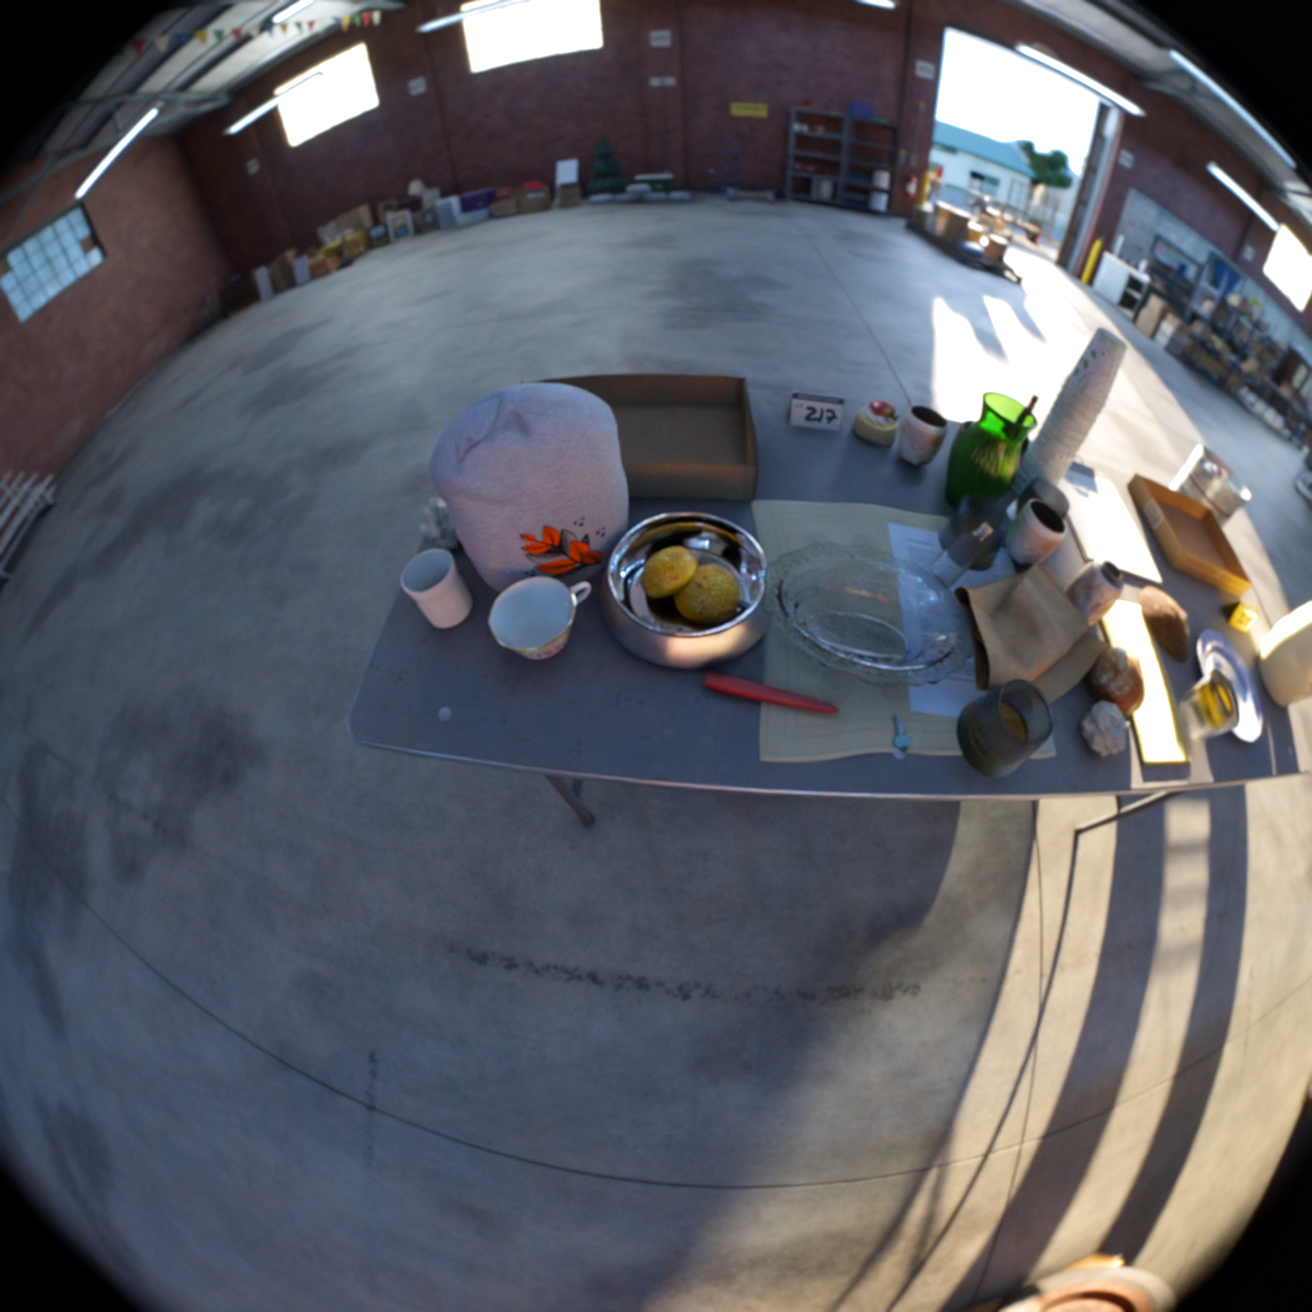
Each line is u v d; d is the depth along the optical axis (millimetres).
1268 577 1482
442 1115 806
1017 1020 823
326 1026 901
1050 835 1053
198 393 3429
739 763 481
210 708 1395
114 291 3506
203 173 3668
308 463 2103
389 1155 726
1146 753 432
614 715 513
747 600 566
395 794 1229
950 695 500
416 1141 759
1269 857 798
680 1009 950
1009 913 971
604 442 464
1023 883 1003
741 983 972
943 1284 412
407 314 3190
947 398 2093
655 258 3386
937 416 639
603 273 3197
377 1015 931
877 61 2991
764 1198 681
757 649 543
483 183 5806
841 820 1144
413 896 1093
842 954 984
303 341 3401
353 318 3461
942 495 662
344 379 2623
